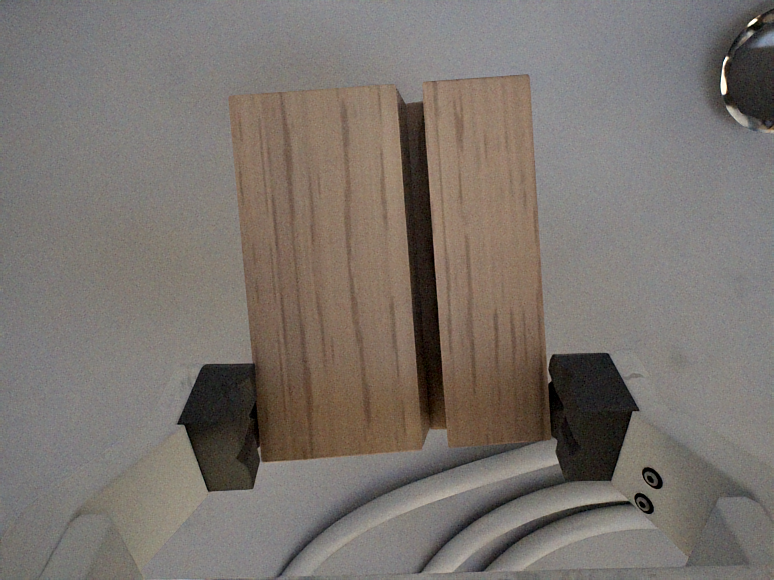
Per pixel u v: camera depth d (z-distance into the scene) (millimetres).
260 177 99
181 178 200
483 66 186
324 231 99
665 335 215
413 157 111
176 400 91
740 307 211
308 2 181
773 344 215
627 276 208
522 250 100
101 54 188
